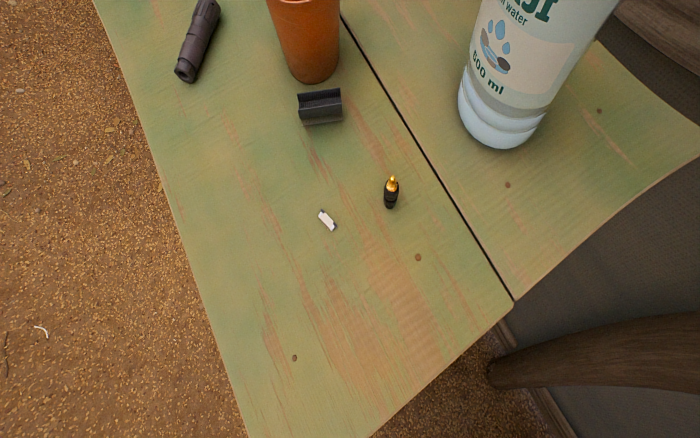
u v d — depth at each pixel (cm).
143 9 43.6
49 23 195.1
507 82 29.4
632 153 36.4
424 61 40.5
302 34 33.4
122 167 169.6
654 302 68.7
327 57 37.2
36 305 151.1
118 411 137.9
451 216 34.7
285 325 32.0
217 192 36.1
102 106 180.2
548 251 33.5
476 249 33.7
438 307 32.1
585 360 77.4
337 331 31.7
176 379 140.5
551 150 36.7
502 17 26.5
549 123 37.7
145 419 136.6
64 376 142.6
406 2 43.2
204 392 138.8
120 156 171.4
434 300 32.3
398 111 39.0
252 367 31.0
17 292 153.1
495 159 36.6
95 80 185.0
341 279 33.1
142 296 150.7
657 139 36.8
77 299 151.2
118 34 42.5
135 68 41.0
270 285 33.1
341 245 34.1
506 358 121.2
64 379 142.3
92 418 137.7
